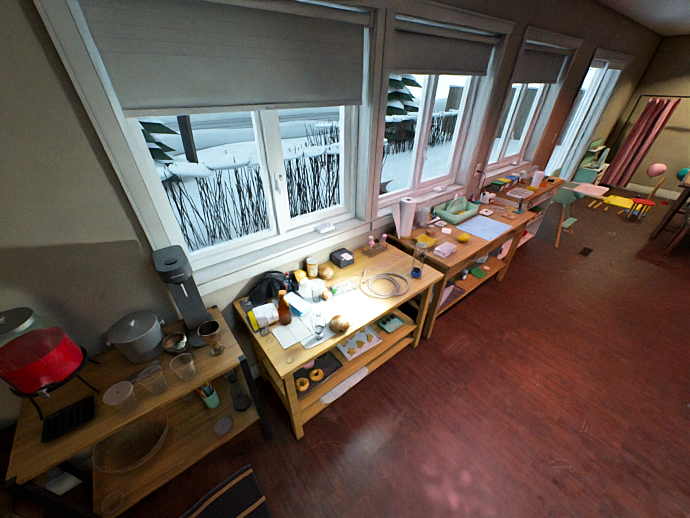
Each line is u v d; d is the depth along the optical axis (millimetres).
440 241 2028
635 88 4870
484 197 2604
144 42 890
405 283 1670
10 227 859
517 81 2395
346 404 1801
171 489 1422
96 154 905
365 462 1529
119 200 1000
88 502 1376
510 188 2858
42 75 763
